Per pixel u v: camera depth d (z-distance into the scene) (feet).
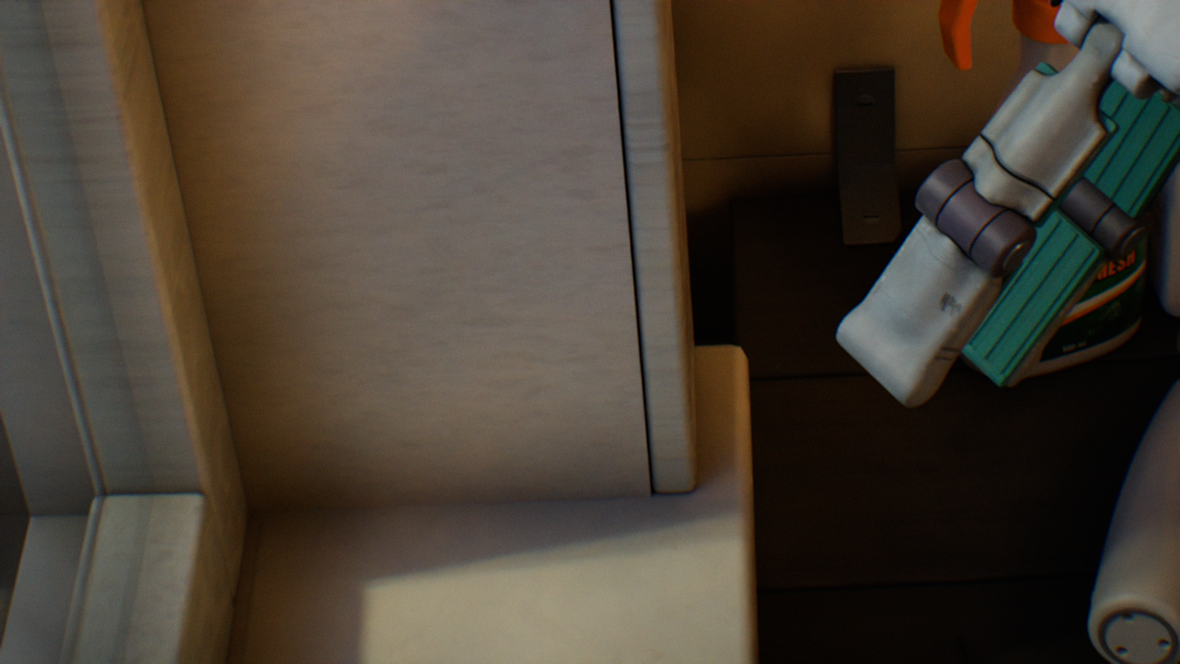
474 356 3.066
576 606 3.060
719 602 3.048
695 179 4.186
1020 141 2.072
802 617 3.452
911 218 4.048
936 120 4.107
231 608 3.066
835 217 4.064
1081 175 2.077
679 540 3.128
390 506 3.207
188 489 2.993
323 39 2.820
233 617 3.089
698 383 3.332
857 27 4.013
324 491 3.197
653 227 2.951
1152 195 2.226
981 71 4.053
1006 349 2.269
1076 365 3.773
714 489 3.188
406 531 3.173
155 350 2.875
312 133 2.891
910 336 2.130
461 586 3.098
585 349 3.055
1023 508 3.568
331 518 3.199
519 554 3.131
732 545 3.115
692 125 4.125
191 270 2.959
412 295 3.016
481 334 3.047
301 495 3.202
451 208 2.944
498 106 2.863
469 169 2.912
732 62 4.056
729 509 3.161
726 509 3.161
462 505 3.200
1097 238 2.248
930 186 2.096
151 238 2.791
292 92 2.860
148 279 2.818
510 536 3.154
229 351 3.073
